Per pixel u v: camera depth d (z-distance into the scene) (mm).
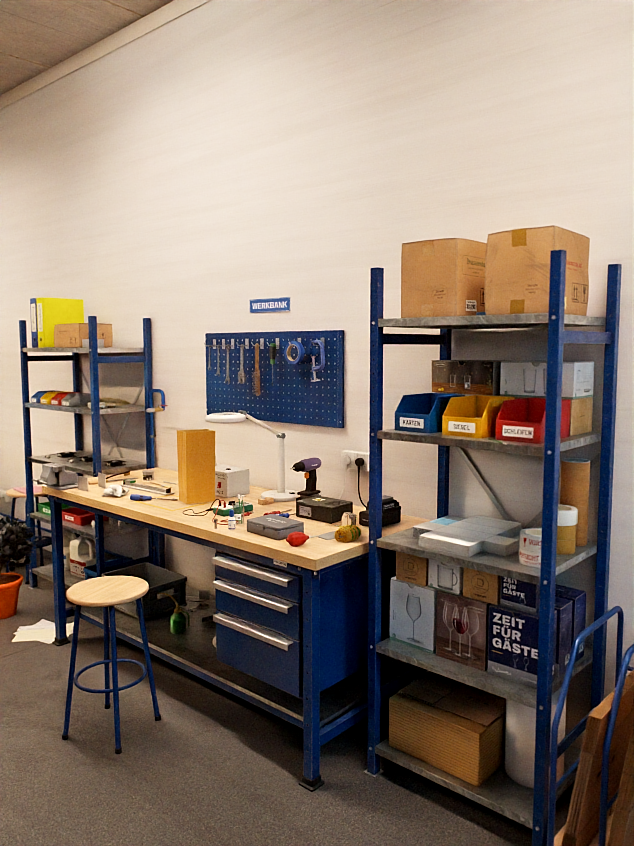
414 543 2502
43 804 2488
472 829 2356
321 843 2291
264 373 3607
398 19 2932
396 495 3125
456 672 2372
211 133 3773
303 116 3325
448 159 2824
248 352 3677
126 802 2499
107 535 4171
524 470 2704
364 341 3181
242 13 3547
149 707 3158
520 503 2726
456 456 2903
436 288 2411
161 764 2726
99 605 2758
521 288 2204
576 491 2443
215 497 3462
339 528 2692
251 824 2382
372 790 2564
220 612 2857
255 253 3614
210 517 3054
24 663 3600
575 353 2537
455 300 2365
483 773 2412
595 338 2289
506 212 2675
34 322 4533
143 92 4151
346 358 3259
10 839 2311
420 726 2534
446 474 2892
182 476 3332
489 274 2270
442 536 2452
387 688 2698
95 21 4134
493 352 2755
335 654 2709
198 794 2543
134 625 3586
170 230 4076
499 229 2699
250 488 3682
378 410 2515
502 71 2643
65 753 2801
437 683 2715
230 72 3638
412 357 3012
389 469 3140
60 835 2330
